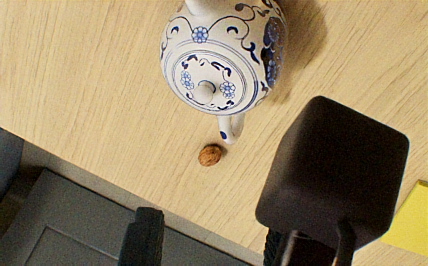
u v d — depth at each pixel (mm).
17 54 608
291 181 113
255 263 2139
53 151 710
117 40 556
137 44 552
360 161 118
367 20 465
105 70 588
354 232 110
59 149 704
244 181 647
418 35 460
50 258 1912
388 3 449
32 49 596
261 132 588
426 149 541
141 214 242
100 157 691
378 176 117
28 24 573
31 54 602
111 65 581
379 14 458
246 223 701
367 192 115
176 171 669
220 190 670
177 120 610
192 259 2078
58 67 604
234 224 709
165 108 602
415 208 591
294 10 479
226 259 2124
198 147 630
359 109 532
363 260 689
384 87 506
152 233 232
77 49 579
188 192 690
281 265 129
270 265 242
